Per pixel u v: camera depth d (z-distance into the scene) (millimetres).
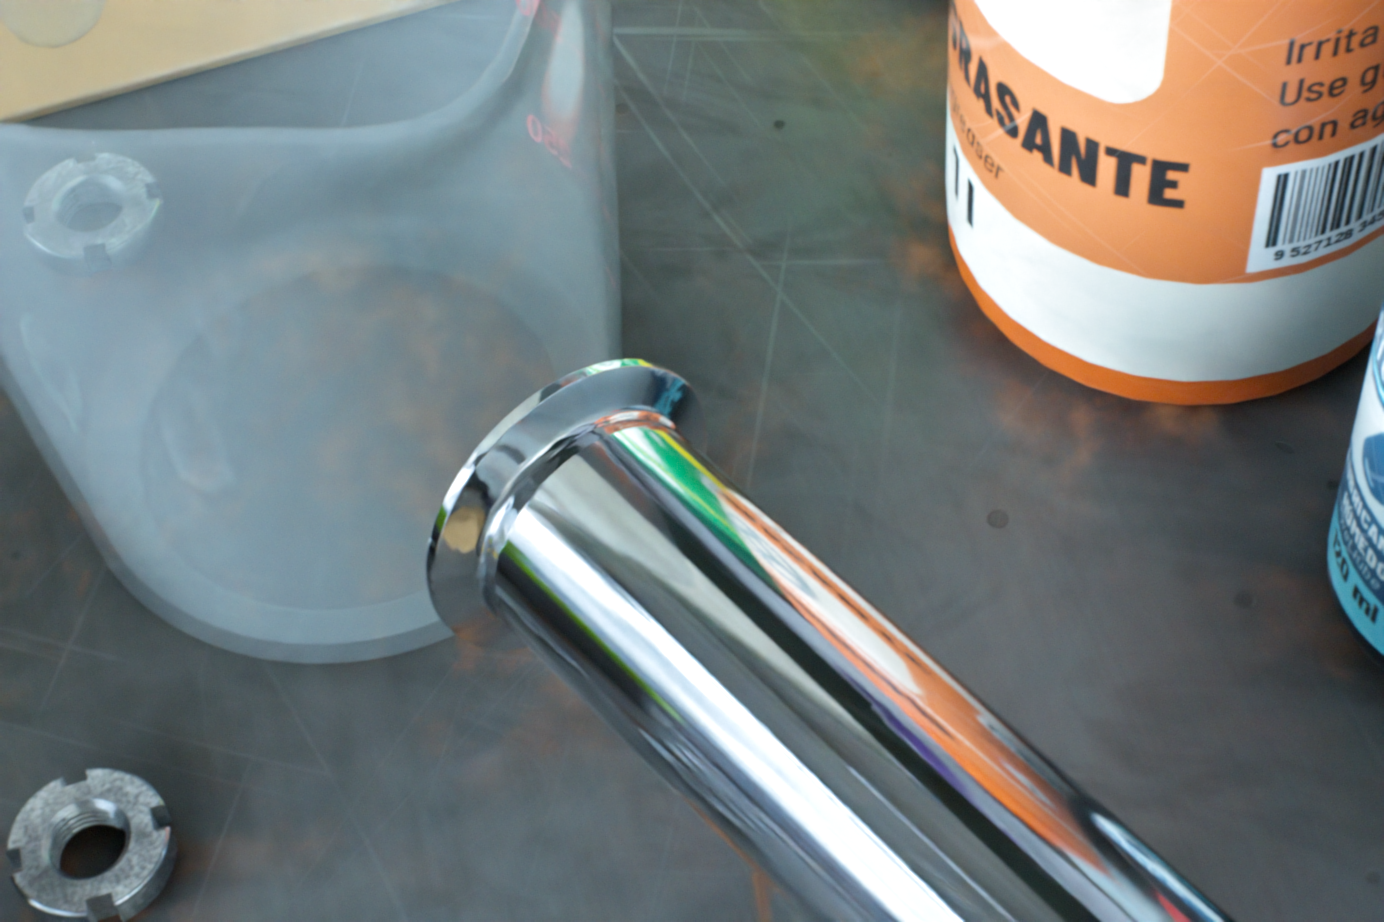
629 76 537
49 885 431
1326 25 400
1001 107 442
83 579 475
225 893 438
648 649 361
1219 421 480
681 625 359
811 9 544
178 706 459
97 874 441
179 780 450
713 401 489
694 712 355
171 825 445
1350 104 417
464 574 385
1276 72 407
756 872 355
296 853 441
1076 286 460
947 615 460
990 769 337
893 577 465
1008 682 451
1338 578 446
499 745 450
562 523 373
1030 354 486
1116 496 472
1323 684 448
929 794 335
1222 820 434
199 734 455
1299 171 426
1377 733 442
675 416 396
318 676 460
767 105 530
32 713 460
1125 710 447
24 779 452
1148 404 483
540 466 379
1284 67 406
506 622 387
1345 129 421
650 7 548
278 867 440
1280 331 461
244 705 458
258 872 439
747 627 355
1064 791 338
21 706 461
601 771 446
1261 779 438
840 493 476
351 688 459
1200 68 407
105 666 464
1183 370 468
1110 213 440
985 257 477
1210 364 466
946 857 330
